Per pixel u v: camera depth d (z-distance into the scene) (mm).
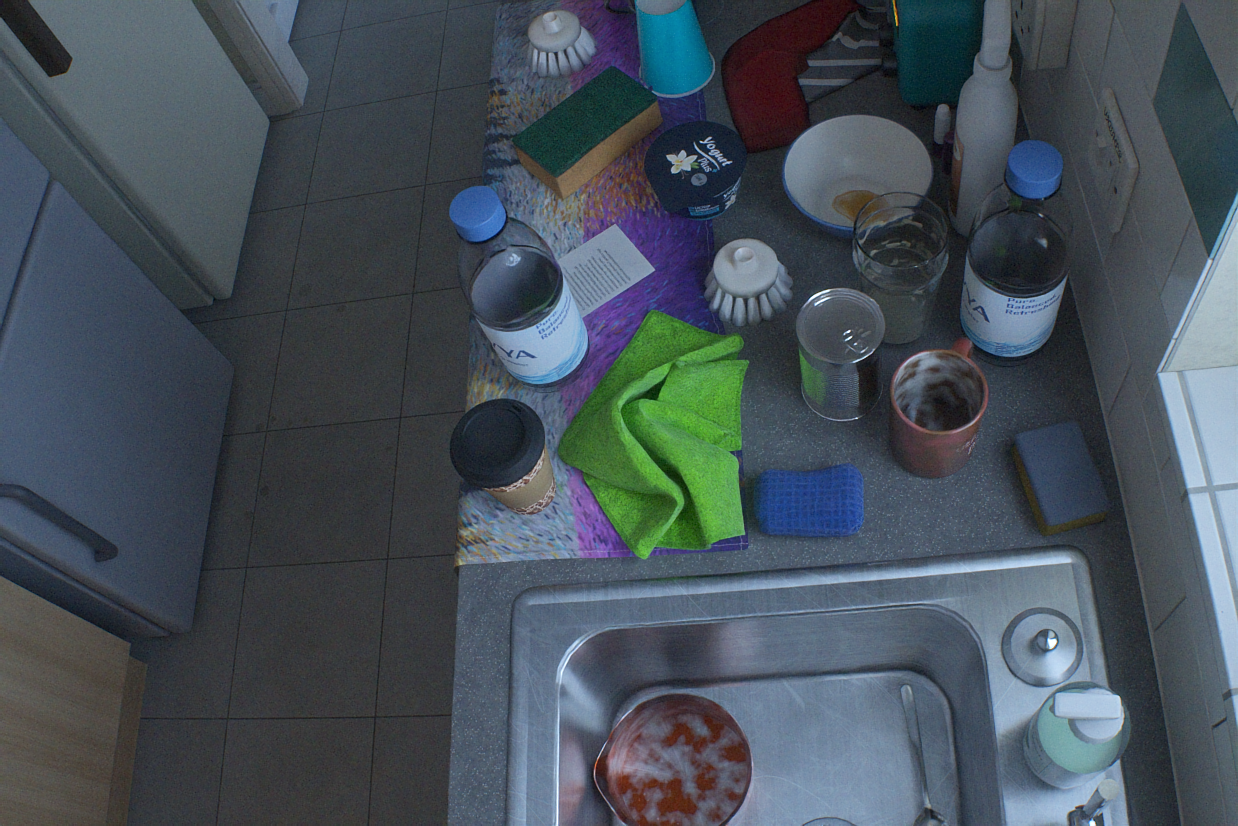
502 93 1270
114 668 1827
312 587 2042
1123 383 880
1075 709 681
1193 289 686
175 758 1930
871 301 919
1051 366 974
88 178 1968
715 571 949
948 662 963
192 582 2004
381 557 2043
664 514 945
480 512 1018
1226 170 602
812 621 925
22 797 1534
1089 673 840
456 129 2529
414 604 1985
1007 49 846
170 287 2309
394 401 2202
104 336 1795
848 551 933
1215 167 619
